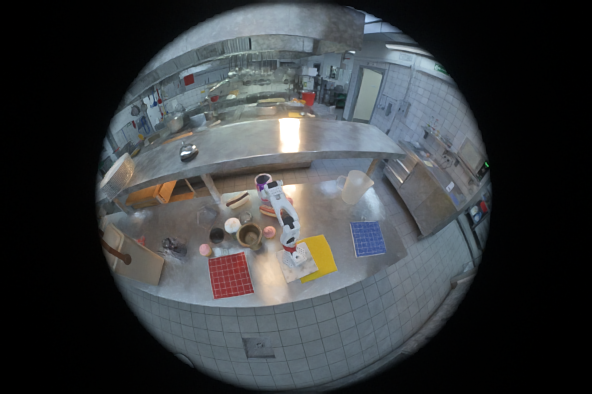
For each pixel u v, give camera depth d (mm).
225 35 501
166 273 438
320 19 484
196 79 4571
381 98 2222
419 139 1657
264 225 682
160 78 1061
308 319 995
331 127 609
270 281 513
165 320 648
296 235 464
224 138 503
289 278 513
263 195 519
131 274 223
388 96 2001
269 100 1902
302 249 583
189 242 576
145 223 585
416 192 1528
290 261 546
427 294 952
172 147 486
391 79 1687
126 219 556
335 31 602
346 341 796
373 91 2930
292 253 526
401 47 835
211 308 953
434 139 1330
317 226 694
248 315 981
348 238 655
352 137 559
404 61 1107
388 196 2061
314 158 480
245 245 488
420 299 940
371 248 606
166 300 835
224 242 606
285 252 571
